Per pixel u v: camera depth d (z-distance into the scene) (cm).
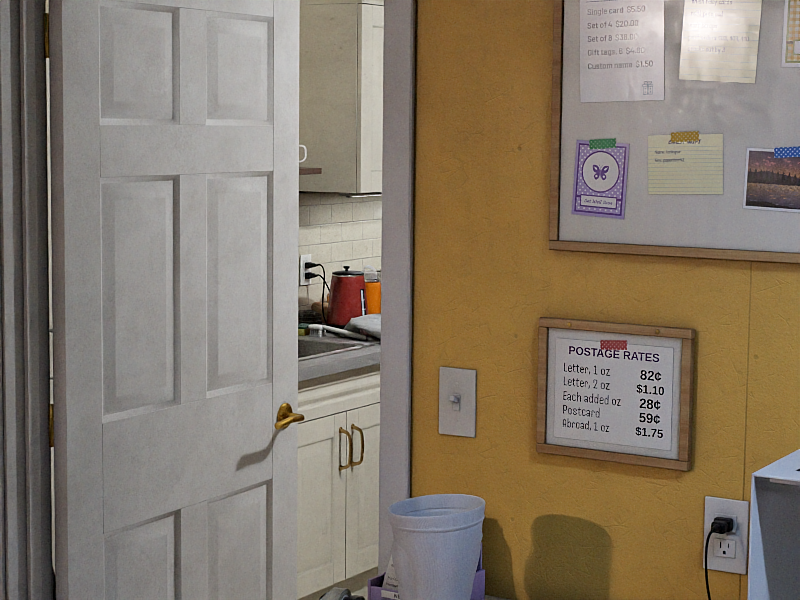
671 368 255.1
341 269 644.2
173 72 366.2
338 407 543.8
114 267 351.8
